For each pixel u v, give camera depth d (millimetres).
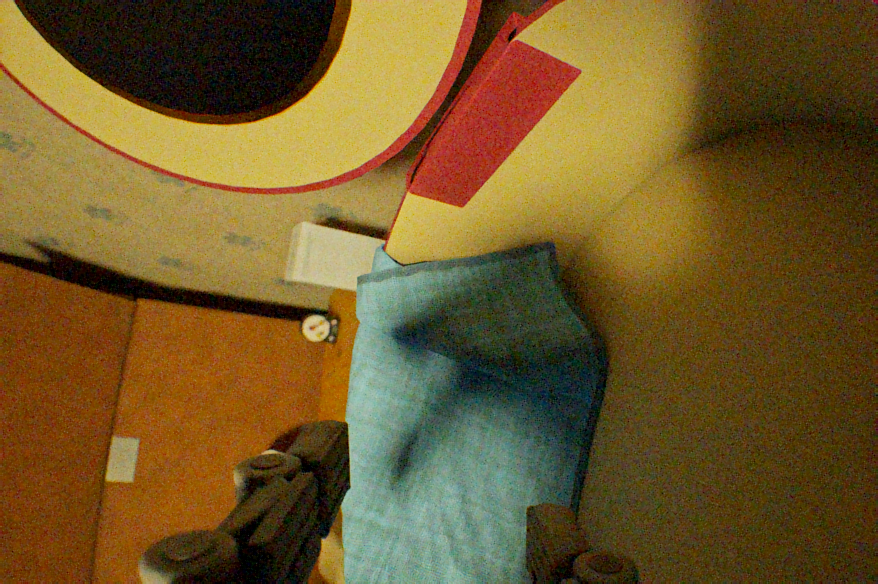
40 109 412
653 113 187
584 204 246
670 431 199
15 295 578
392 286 235
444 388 257
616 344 234
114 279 813
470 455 250
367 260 528
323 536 112
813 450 147
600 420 235
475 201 232
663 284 215
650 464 205
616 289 240
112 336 676
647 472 205
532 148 211
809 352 154
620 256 241
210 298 902
